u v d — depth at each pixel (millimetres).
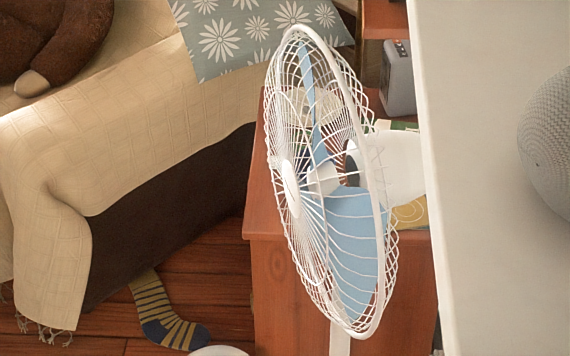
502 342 279
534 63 401
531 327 283
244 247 2366
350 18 2874
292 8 2022
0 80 2145
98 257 2026
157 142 1962
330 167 1081
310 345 1810
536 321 285
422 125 385
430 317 1722
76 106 1855
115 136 1864
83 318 2185
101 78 1929
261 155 1744
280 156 1127
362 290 956
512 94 383
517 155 351
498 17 433
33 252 1855
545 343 278
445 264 306
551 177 297
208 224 2294
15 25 2124
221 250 2358
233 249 2360
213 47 1931
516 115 371
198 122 2032
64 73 2147
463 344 278
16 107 2122
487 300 292
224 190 2261
